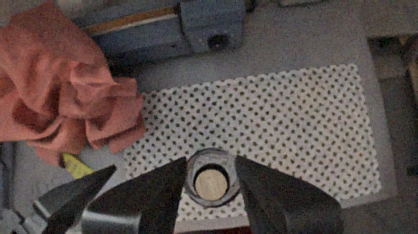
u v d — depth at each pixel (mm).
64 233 188
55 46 254
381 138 326
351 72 344
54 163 356
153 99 374
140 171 360
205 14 263
